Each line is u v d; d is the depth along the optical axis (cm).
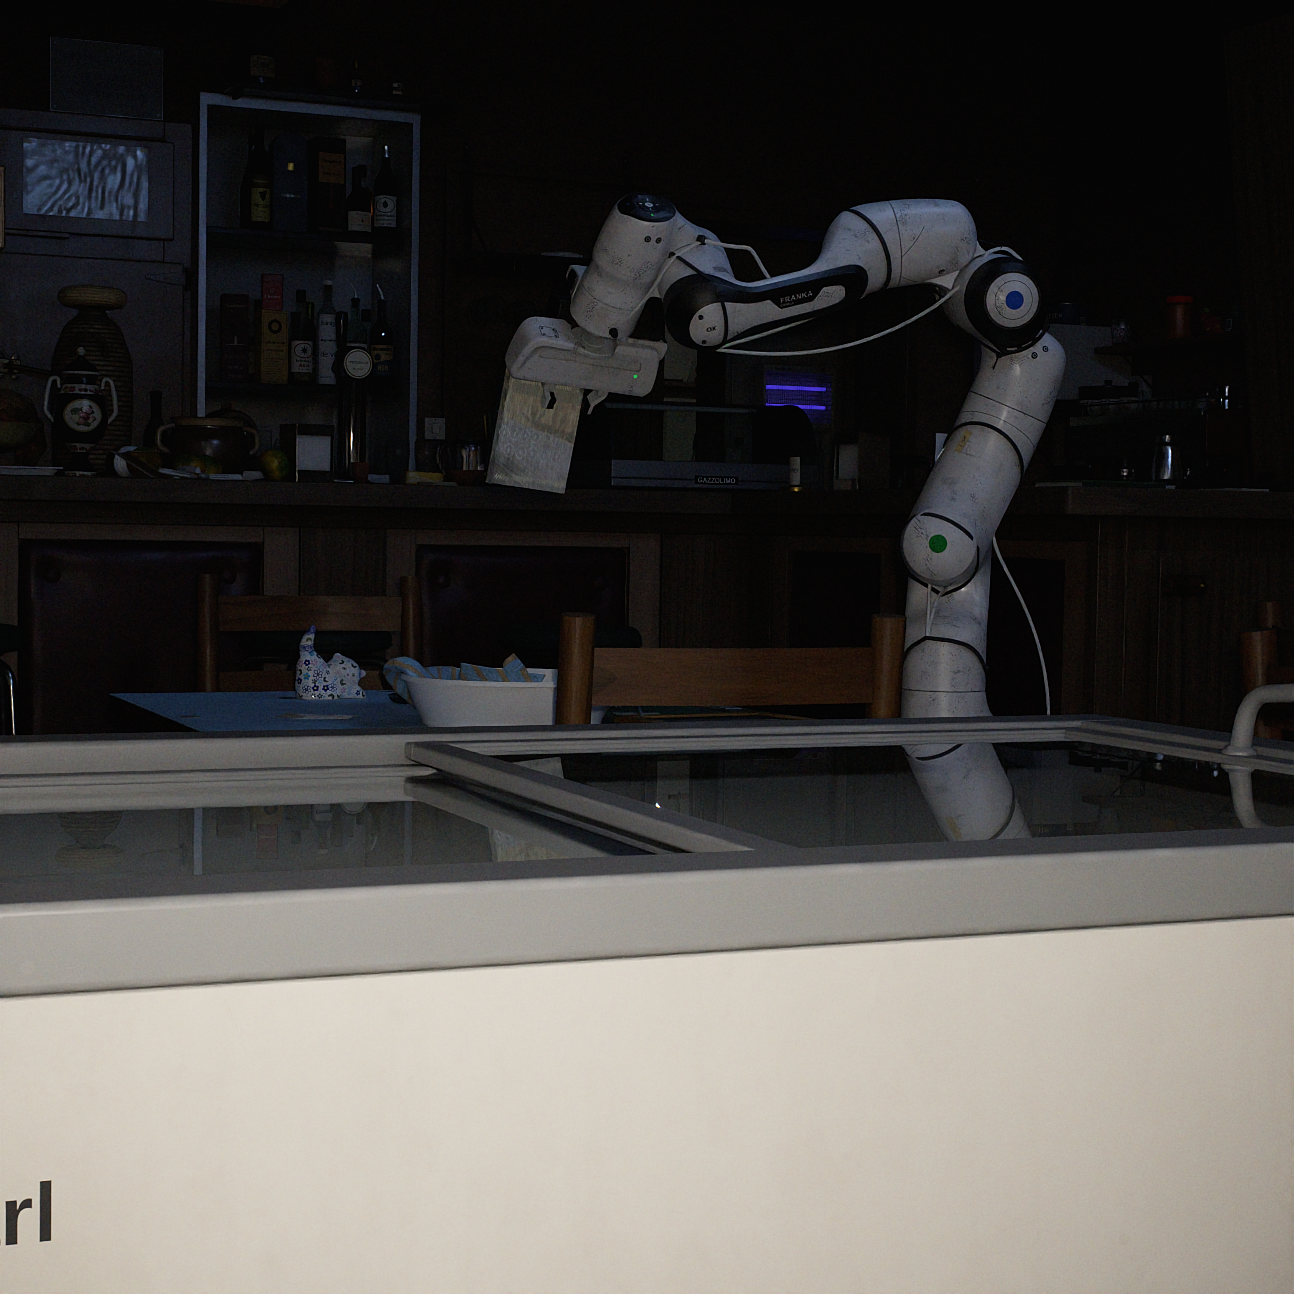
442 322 735.0
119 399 552.9
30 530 505.1
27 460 551.8
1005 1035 87.1
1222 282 740.2
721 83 770.6
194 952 74.4
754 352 285.7
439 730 136.3
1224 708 439.8
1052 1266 88.5
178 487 506.2
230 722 274.6
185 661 520.0
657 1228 81.7
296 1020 75.9
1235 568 439.2
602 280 283.5
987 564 300.9
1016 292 282.7
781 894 82.9
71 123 683.8
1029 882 87.2
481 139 737.9
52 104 683.3
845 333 977.0
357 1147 77.0
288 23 710.8
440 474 559.3
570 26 748.0
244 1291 75.7
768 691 223.8
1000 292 282.7
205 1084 74.8
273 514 527.1
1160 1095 90.2
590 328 287.0
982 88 811.1
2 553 502.9
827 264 282.2
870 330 827.2
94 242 688.4
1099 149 803.4
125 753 126.9
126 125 690.3
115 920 73.4
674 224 280.4
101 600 511.7
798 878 83.2
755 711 294.0
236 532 523.5
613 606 561.8
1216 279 743.1
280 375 726.4
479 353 739.0
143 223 691.7
